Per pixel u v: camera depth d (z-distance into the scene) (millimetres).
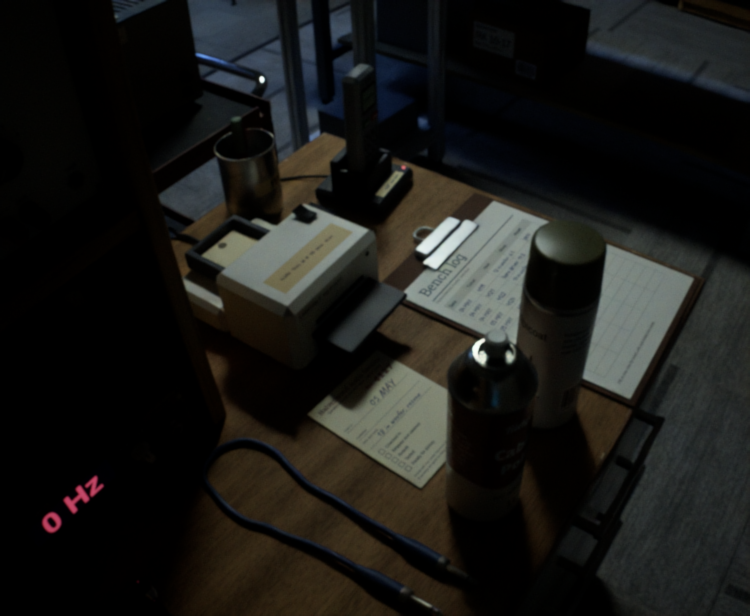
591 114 2195
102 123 459
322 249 732
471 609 559
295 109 2047
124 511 604
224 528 601
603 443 684
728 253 2069
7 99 394
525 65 2276
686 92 2337
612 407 716
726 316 1875
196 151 919
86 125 459
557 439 687
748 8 1772
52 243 468
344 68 2851
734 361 1758
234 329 742
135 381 610
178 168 902
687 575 1336
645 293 833
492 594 569
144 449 581
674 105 2262
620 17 3380
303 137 2123
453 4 2450
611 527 850
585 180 2310
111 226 485
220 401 674
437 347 769
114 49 421
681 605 1289
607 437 689
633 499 1466
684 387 1693
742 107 2286
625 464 918
